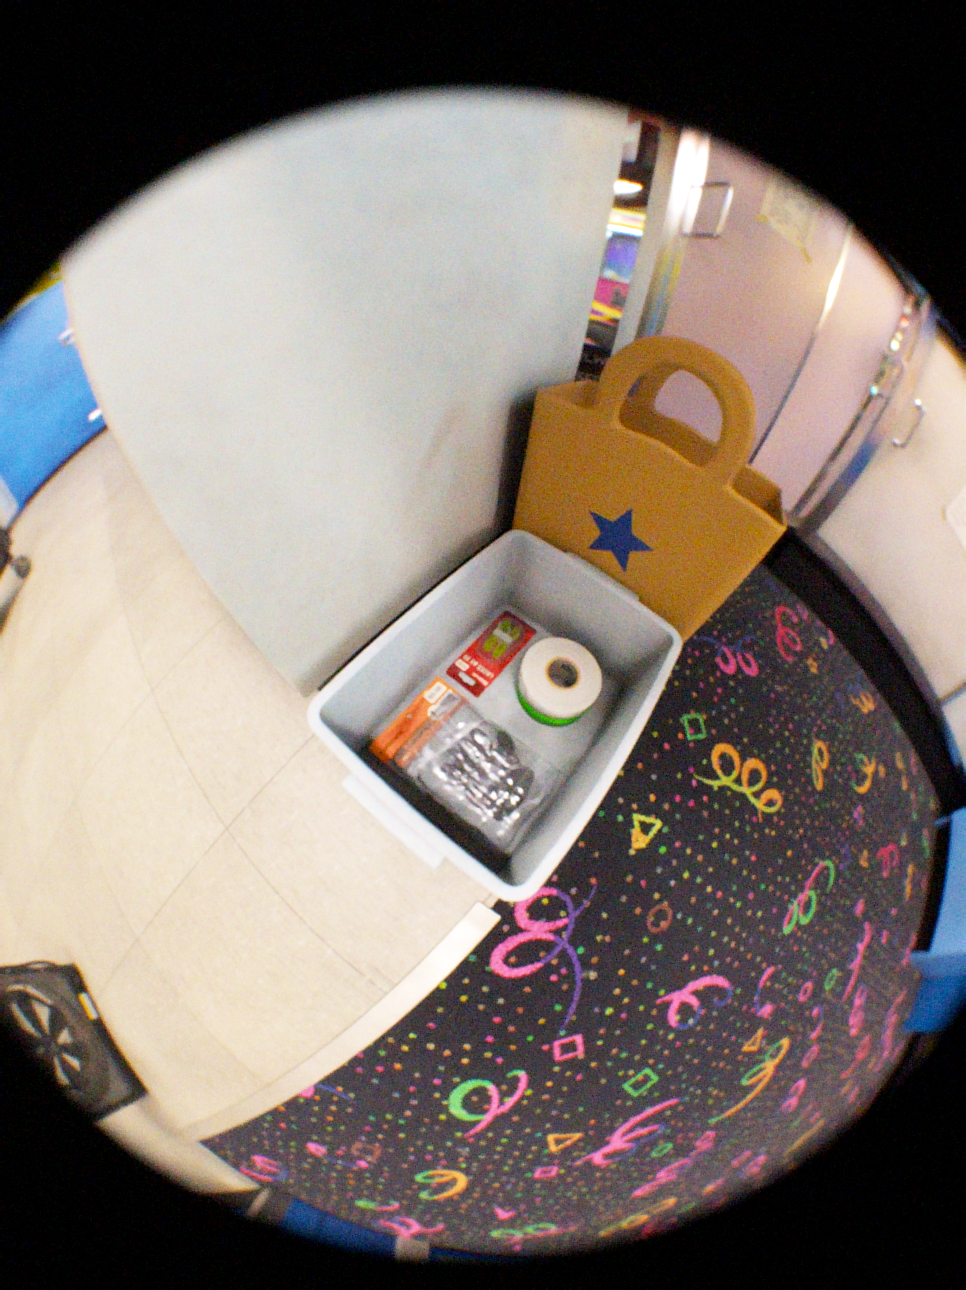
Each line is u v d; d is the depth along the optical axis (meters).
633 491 0.273
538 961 0.312
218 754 0.395
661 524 0.278
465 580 0.346
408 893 0.345
